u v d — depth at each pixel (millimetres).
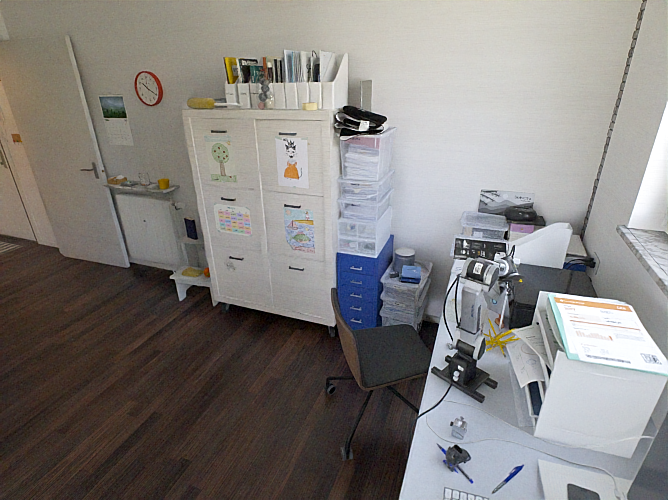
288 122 2190
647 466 781
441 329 1595
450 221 2560
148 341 2759
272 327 2890
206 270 3078
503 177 2329
